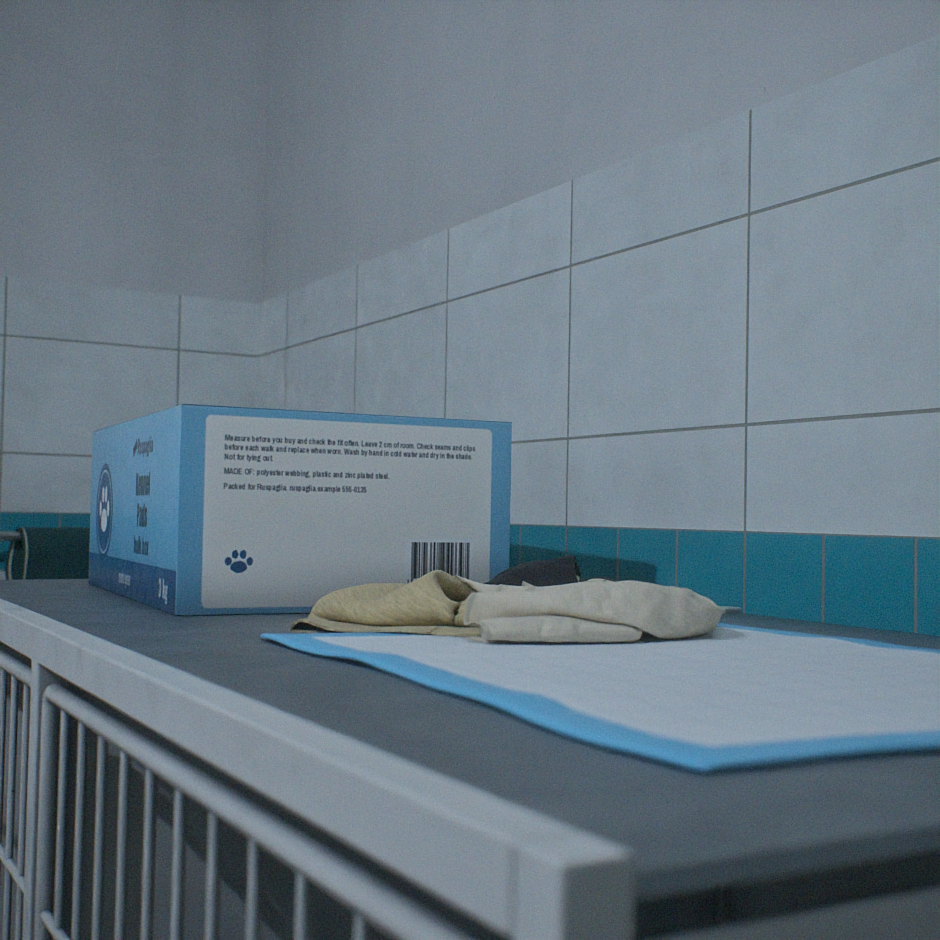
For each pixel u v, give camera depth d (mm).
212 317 2315
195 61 2319
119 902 659
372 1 1976
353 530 1065
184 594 1001
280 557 1036
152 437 1099
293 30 2274
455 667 674
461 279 1673
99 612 1020
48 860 825
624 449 1345
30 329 2155
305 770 429
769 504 1149
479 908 325
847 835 343
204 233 2321
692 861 315
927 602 991
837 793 396
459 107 1715
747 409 1179
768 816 363
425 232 1791
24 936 843
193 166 2313
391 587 954
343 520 1061
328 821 411
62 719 792
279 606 1035
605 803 375
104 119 2234
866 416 1052
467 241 1662
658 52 1332
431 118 1787
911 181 1019
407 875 361
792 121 1140
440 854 344
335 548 1057
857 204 1068
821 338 1099
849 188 1077
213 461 1014
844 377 1075
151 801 618
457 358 1676
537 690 590
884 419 1035
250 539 1026
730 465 1197
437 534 1099
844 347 1076
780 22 1172
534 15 1553
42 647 825
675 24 1309
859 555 1054
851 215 1074
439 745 464
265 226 2370
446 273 1711
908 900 358
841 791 399
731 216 1208
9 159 2153
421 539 1092
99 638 772
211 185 2329
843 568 1069
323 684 621
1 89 2149
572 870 294
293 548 1041
